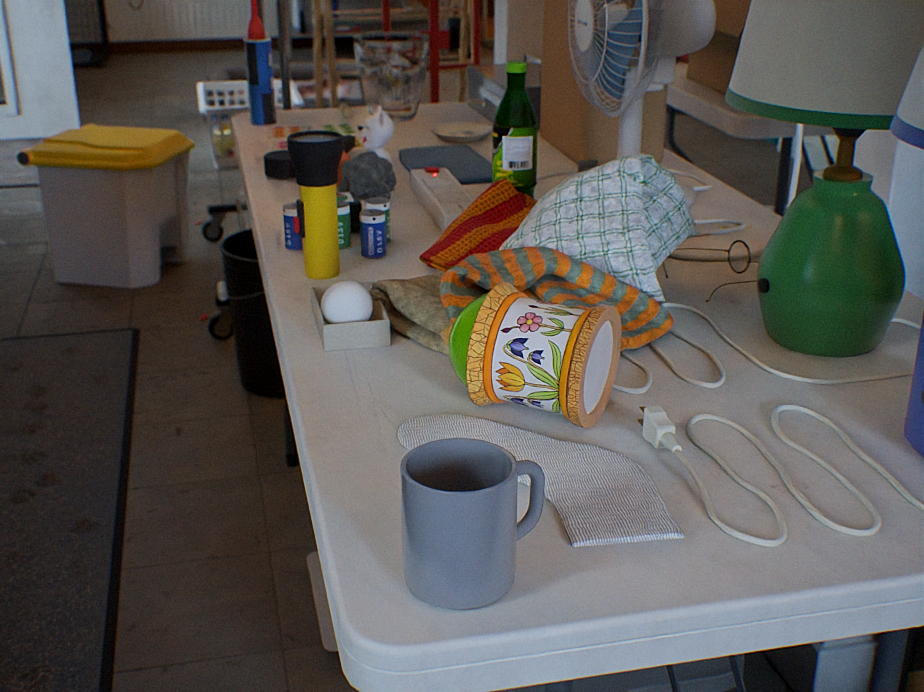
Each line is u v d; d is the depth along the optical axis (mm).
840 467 984
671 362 1178
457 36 7964
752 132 2349
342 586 824
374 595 813
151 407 2788
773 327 1227
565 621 785
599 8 1847
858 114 1044
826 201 1168
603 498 923
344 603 805
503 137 1564
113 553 2188
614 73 1594
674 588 821
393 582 828
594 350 1026
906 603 840
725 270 1460
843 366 1182
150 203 3494
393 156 2030
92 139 3539
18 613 2012
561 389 1004
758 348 1226
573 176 1355
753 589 819
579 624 784
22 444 2597
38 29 5297
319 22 5194
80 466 2502
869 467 984
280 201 1761
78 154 3429
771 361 1194
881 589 829
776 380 1150
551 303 1050
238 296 2750
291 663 1895
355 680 785
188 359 3057
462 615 792
